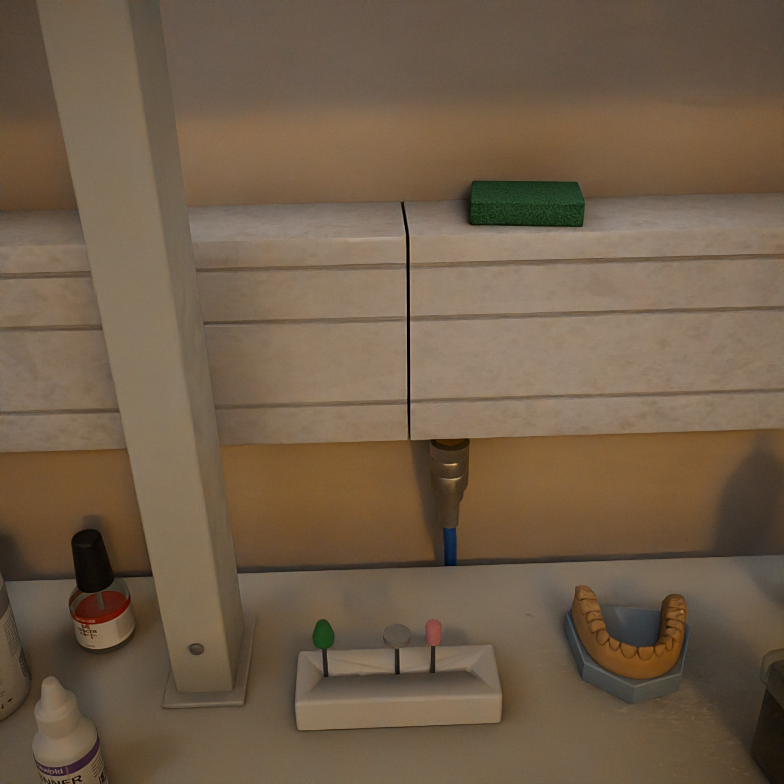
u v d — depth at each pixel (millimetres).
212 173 447
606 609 486
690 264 416
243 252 405
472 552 565
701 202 448
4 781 407
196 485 382
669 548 570
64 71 292
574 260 414
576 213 409
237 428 448
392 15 416
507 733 427
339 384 439
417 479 538
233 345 427
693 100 439
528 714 438
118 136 304
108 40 288
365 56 424
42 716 370
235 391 438
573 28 422
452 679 433
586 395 448
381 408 446
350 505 545
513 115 439
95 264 328
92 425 444
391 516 550
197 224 425
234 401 441
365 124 439
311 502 543
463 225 417
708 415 455
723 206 440
